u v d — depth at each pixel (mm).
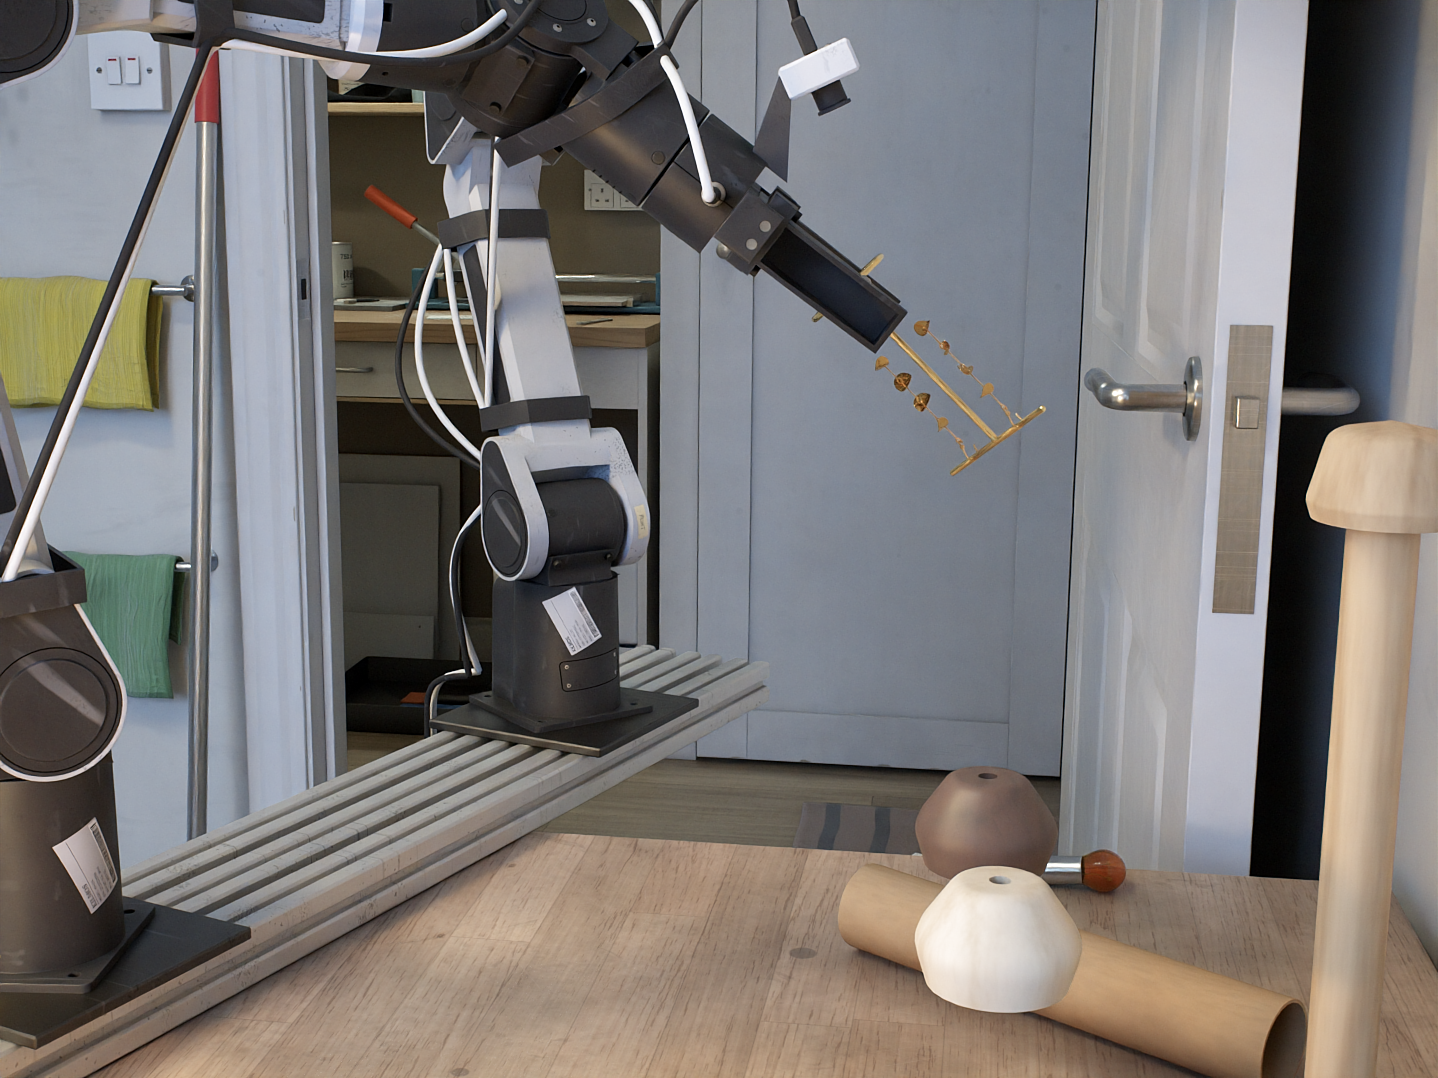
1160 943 940
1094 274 1861
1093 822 1708
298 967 902
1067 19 3274
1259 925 964
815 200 3408
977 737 3545
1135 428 1455
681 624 3605
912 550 3504
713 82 3388
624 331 3521
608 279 3893
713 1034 835
